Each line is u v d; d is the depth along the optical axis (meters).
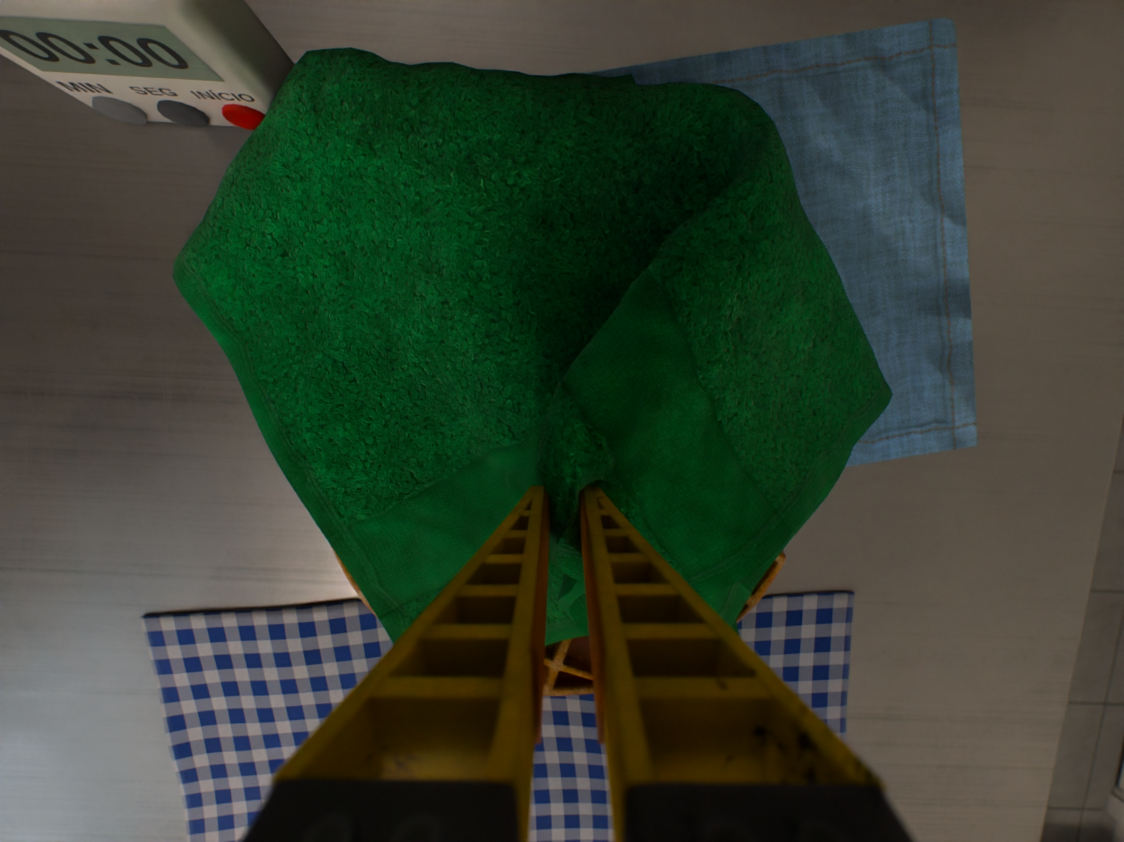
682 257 0.116
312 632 0.186
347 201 0.139
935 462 0.184
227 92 0.141
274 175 0.140
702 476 0.128
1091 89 0.169
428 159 0.128
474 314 0.132
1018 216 0.173
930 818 0.202
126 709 0.190
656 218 0.140
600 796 0.197
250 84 0.137
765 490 0.134
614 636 0.066
